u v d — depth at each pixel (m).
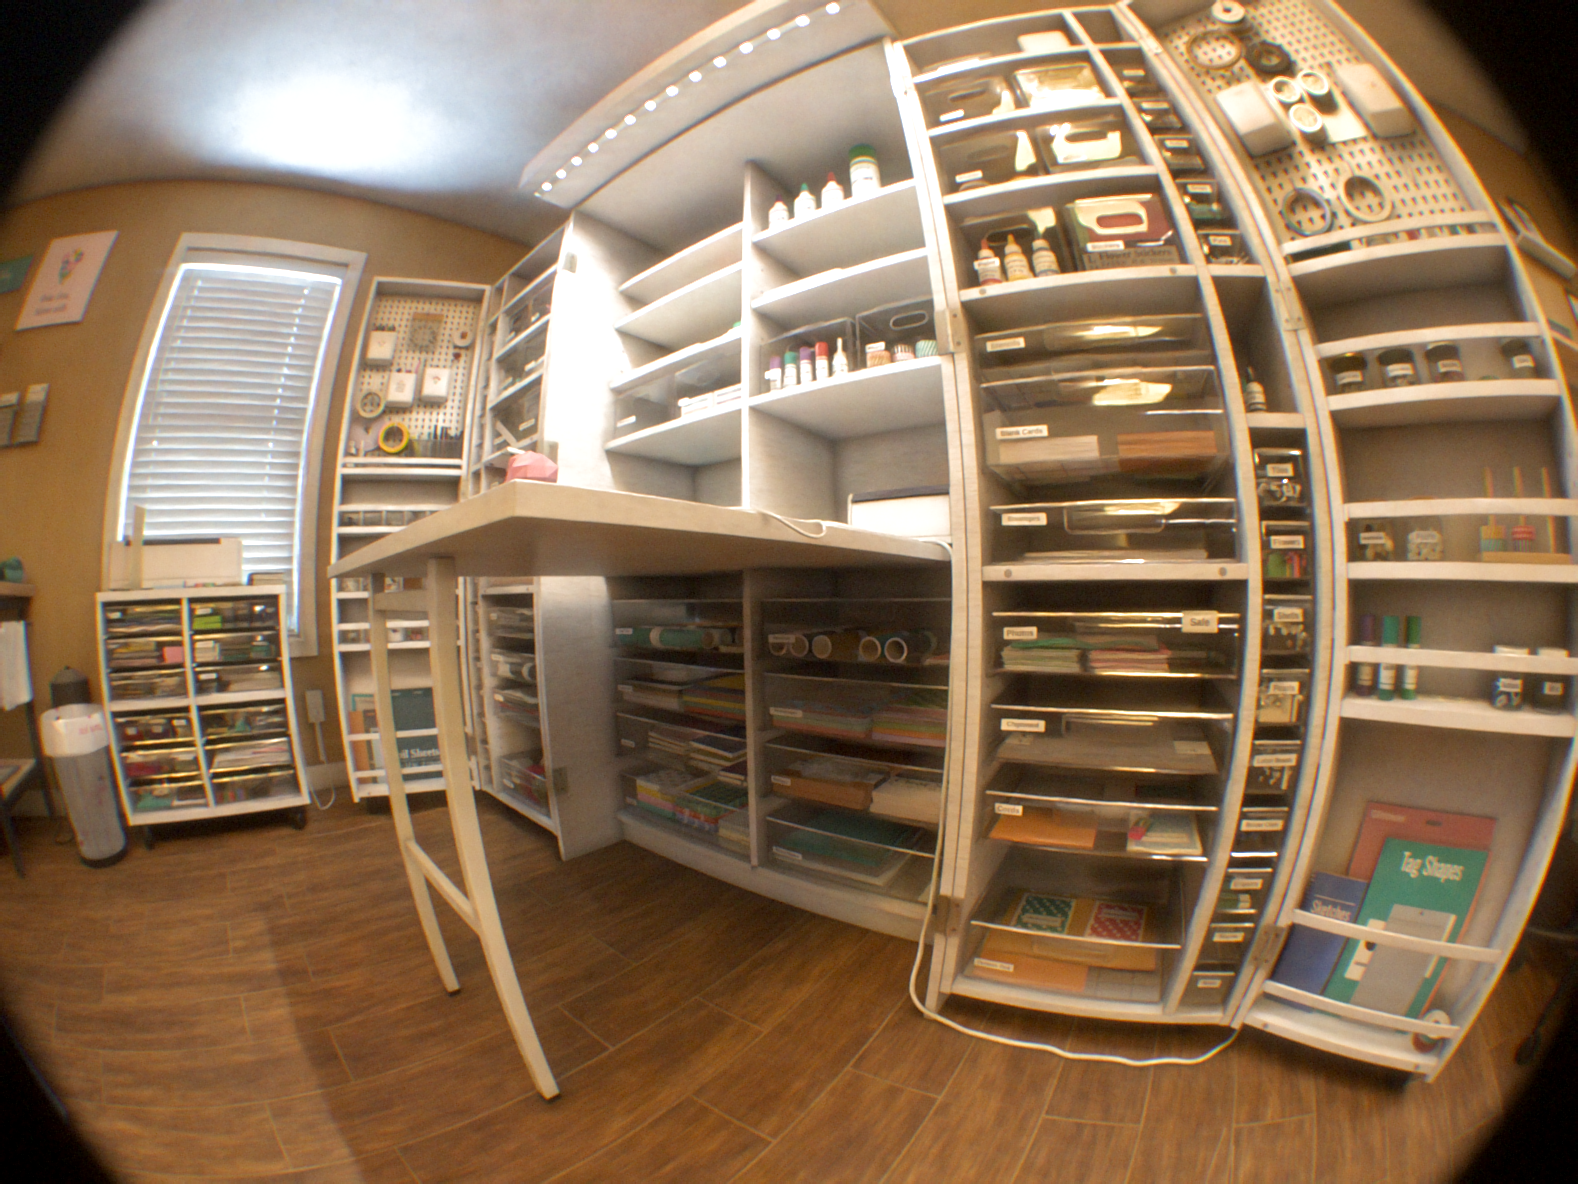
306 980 0.545
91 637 0.623
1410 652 0.293
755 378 1.131
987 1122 0.454
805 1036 0.688
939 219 0.659
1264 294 0.427
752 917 1.067
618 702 1.455
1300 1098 0.222
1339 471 0.380
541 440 1.254
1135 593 0.842
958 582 0.687
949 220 0.671
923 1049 0.633
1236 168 0.369
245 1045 0.298
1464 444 0.217
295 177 0.982
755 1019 0.732
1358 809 0.388
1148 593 0.827
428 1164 0.289
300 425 1.412
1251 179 0.397
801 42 0.685
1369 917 0.302
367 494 1.409
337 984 0.578
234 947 0.509
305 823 1.168
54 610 0.442
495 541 0.400
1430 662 0.264
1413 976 0.175
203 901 0.577
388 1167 0.248
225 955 0.469
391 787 0.655
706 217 1.351
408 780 1.467
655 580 1.568
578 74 1.089
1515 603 0.154
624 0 0.786
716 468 1.637
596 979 0.810
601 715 1.406
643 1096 0.534
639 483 1.510
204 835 0.841
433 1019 0.593
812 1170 0.408
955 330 0.664
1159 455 0.549
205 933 0.485
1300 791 0.420
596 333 1.349
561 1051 0.602
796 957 0.917
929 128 0.668
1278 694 0.477
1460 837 0.196
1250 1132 0.228
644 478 1.525
